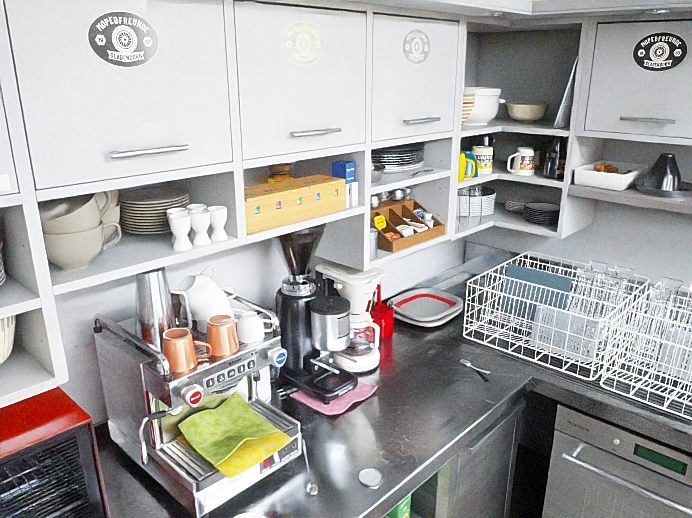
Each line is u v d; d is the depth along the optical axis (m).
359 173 1.614
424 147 1.967
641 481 1.654
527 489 2.585
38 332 1.086
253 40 1.234
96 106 1.023
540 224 2.126
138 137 1.094
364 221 1.646
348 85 1.475
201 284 1.302
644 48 1.711
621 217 2.166
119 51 1.029
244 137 1.274
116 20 1.013
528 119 2.169
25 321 1.132
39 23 0.925
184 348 1.165
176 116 1.142
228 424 1.342
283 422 1.366
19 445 0.969
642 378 1.631
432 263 2.519
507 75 2.337
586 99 1.866
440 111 1.796
